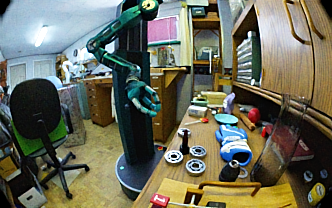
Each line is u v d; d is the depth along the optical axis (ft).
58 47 7.760
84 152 3.604
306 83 0.318
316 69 0.197
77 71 8.838
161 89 3.941
